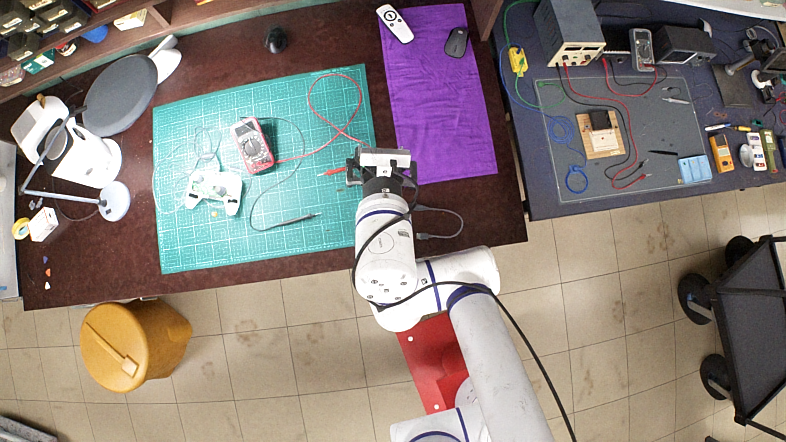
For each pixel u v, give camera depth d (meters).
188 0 0.881
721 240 1.889
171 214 1.123
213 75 1.156
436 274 0.806
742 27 1.198
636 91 1.162
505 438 0.561
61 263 1.112
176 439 1.799
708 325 1.856
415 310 0.810
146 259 1.116
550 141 1.146
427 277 0.805
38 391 1.799
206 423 1.808
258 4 0.879
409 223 0.773
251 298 1.853
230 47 1.162
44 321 1.830
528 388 0.615
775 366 1.513
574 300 1.863
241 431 1.808
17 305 1.833
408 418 1.821
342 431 1.814
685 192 1.143
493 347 0.669
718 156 1.127
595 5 1.185
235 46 1.163
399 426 1.005
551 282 1.868
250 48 1.162
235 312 1.848
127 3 0.706
